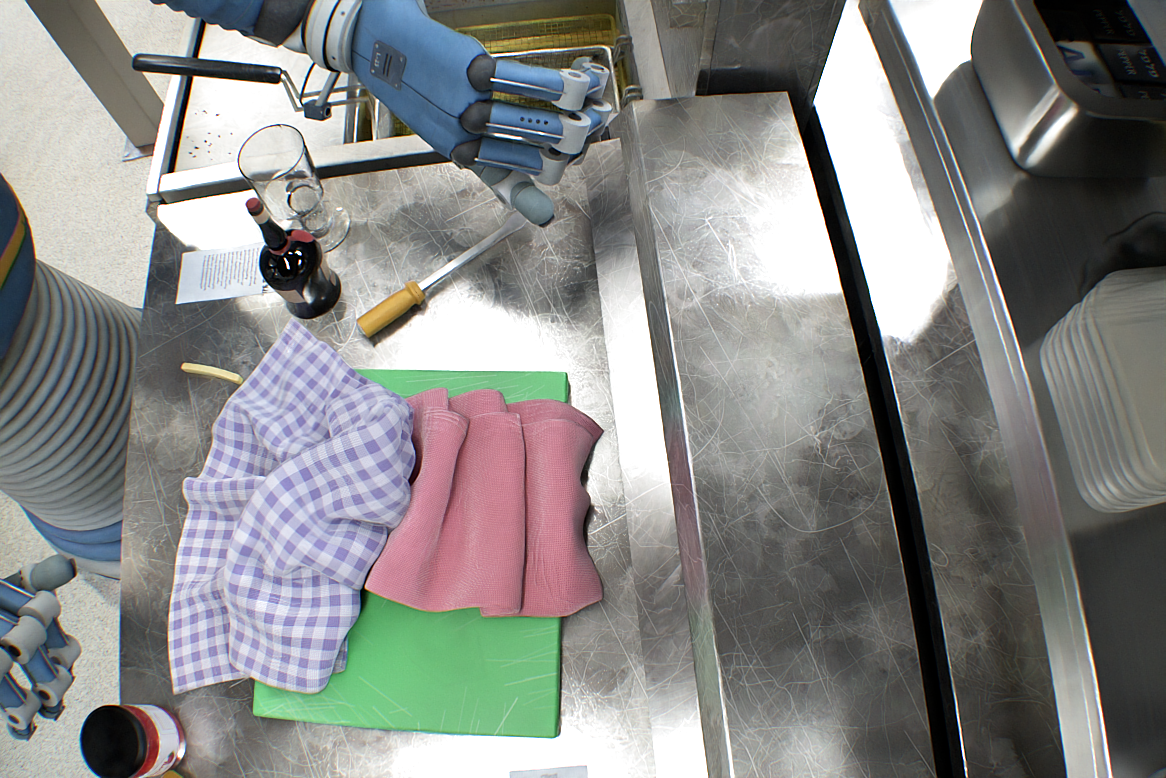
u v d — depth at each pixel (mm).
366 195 833
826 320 687
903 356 747
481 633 651
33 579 568
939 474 704
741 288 699
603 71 655
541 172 670
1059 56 334
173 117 882
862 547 615
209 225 825
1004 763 607
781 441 648
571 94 623
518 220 796
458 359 762
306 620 618
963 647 646
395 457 622
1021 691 629
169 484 719
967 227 425
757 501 631
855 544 616
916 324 759
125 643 663
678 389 667
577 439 693
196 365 753
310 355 742
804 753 559
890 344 752
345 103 908
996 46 407
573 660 661
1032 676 634
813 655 586
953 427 720
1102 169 403
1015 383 392
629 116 777
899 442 732
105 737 559
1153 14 243
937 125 442
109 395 1207
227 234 820
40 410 1090
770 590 605
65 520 1310
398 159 852
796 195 734
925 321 760
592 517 706
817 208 729
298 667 616
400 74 637
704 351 678
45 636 530
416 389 730
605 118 681
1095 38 403
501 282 791
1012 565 671
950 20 472
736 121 767
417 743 636
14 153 1992
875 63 883
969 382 736
